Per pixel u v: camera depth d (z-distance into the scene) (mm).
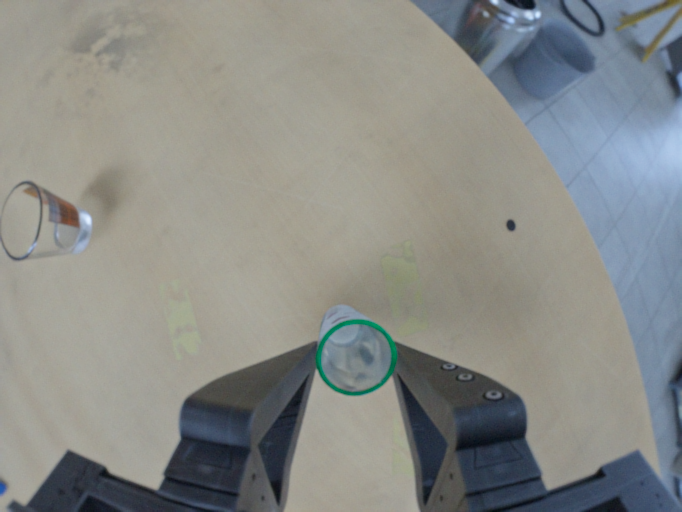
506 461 54
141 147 184
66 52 183
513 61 1158
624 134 1196
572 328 197
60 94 181
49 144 178
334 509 178
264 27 195
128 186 182
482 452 58
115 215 181
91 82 184
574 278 200
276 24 196
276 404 81
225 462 58
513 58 1160
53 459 161
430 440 93
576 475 191
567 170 1140
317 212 190
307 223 189
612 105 1203
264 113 191
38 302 171
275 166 190
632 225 1161
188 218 184
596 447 194
